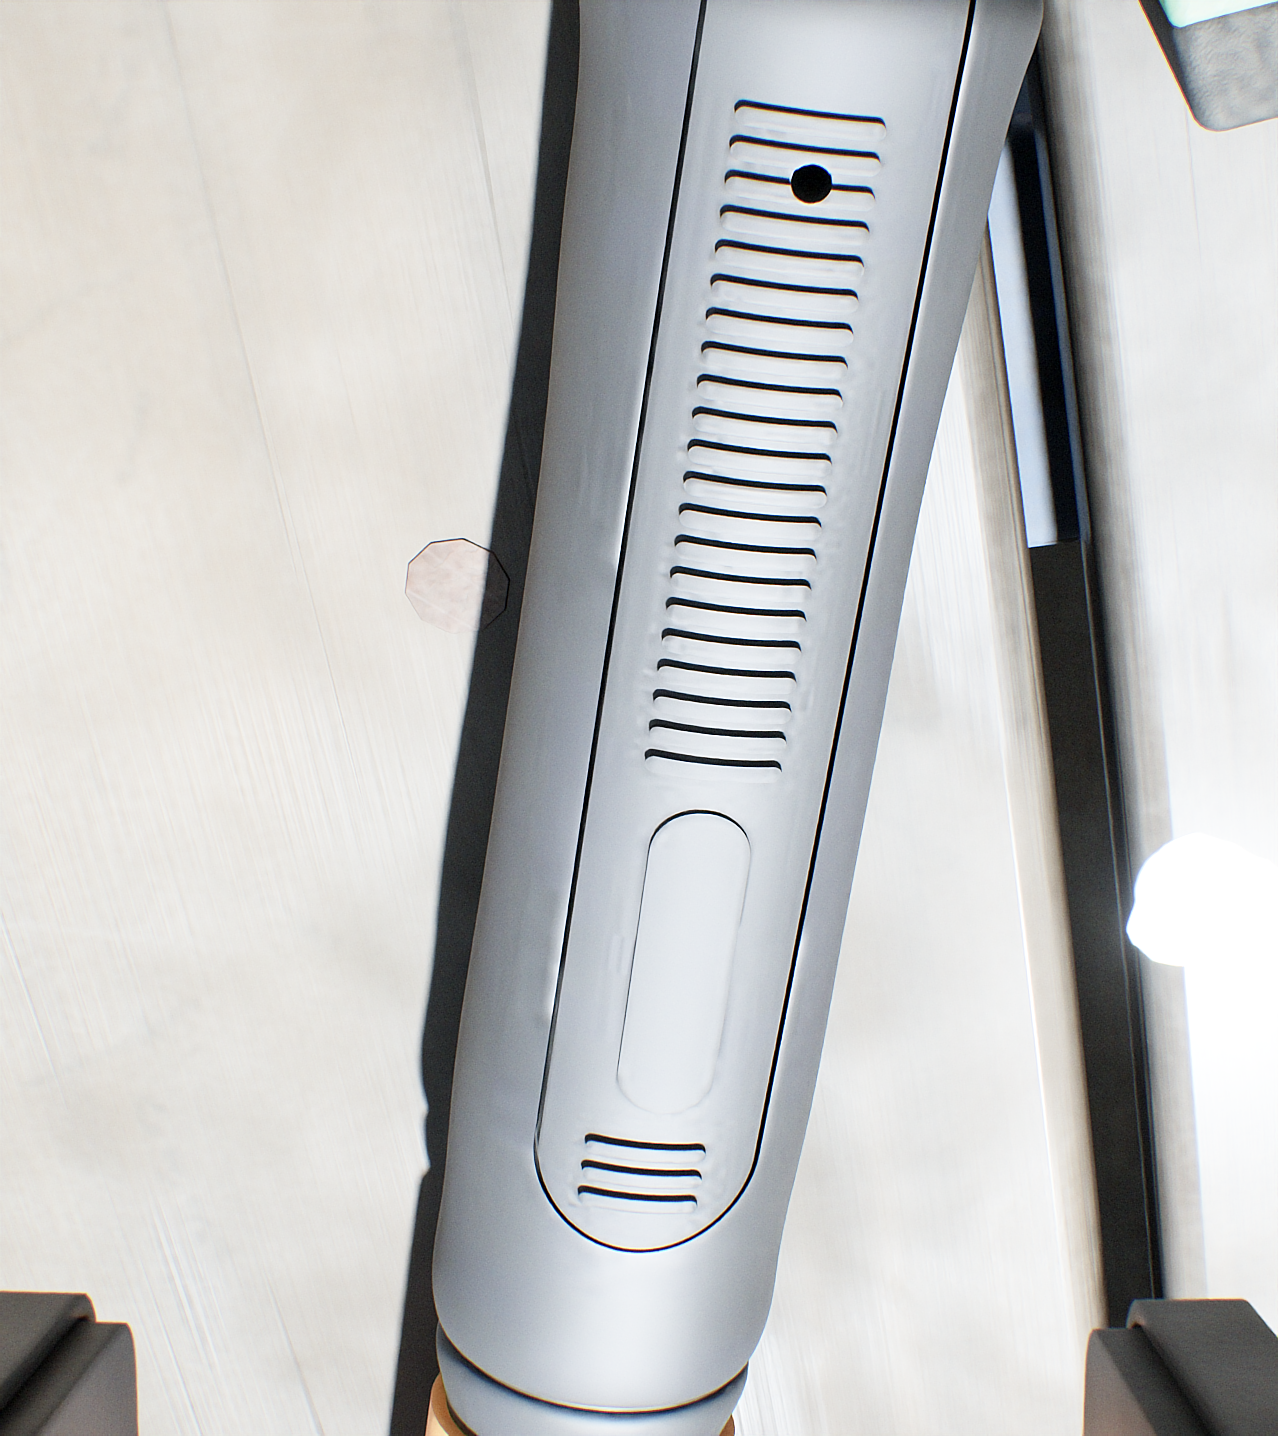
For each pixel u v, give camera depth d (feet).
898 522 0.728
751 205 0.667
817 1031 0.809
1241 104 0.597
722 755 0.739
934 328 0.698
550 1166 0.807
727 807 0.746
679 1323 0.833
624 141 0.676
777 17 0.642
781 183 0.662
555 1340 0.834
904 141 0.662
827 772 0.763
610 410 0.707
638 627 0.727
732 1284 0.836
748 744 0.736
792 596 0.717
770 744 0.737
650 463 0.706
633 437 0.705
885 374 0.695
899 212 0.672
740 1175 0.812
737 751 0.736
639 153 0.674
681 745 0.736
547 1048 0.797
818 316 0.680
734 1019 0.781
